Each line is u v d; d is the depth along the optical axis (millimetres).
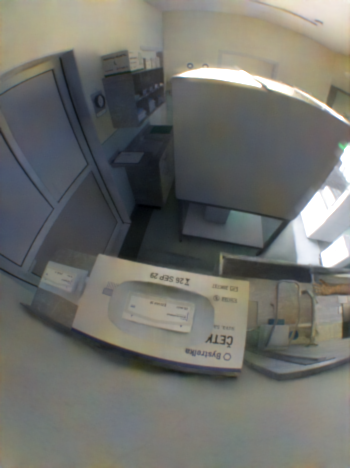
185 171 1146
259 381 178
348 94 1018
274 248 2027
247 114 701
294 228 2195
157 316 202
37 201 885
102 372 141
